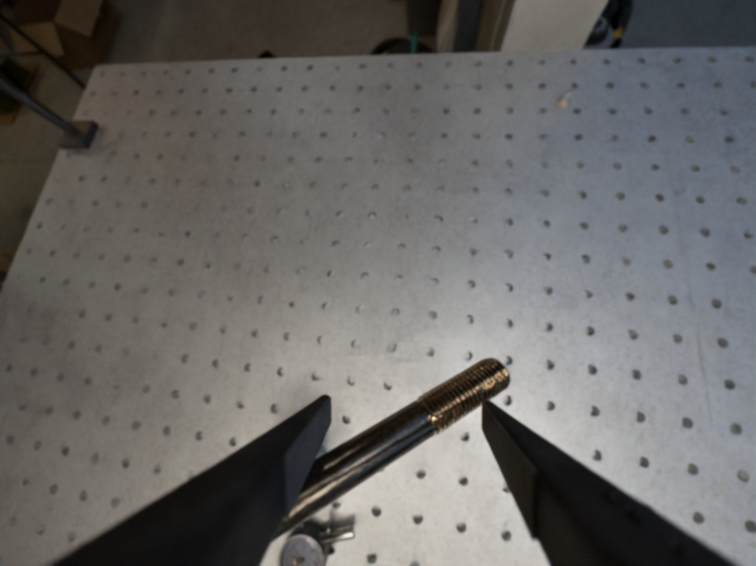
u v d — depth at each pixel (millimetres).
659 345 352
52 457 406
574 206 406
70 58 1808
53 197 521
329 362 393
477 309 387
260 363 404
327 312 410
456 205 427
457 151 448
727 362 340
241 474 77
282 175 475
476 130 453
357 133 478
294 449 94
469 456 347
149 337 433
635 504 66
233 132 509
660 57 447
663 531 58
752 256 364
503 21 677
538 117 446
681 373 342
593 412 353
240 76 539
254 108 516
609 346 358
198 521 60
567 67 462
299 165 476
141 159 518
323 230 442
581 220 400
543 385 356
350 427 370
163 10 1921
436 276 405
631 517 61
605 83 447
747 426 322
